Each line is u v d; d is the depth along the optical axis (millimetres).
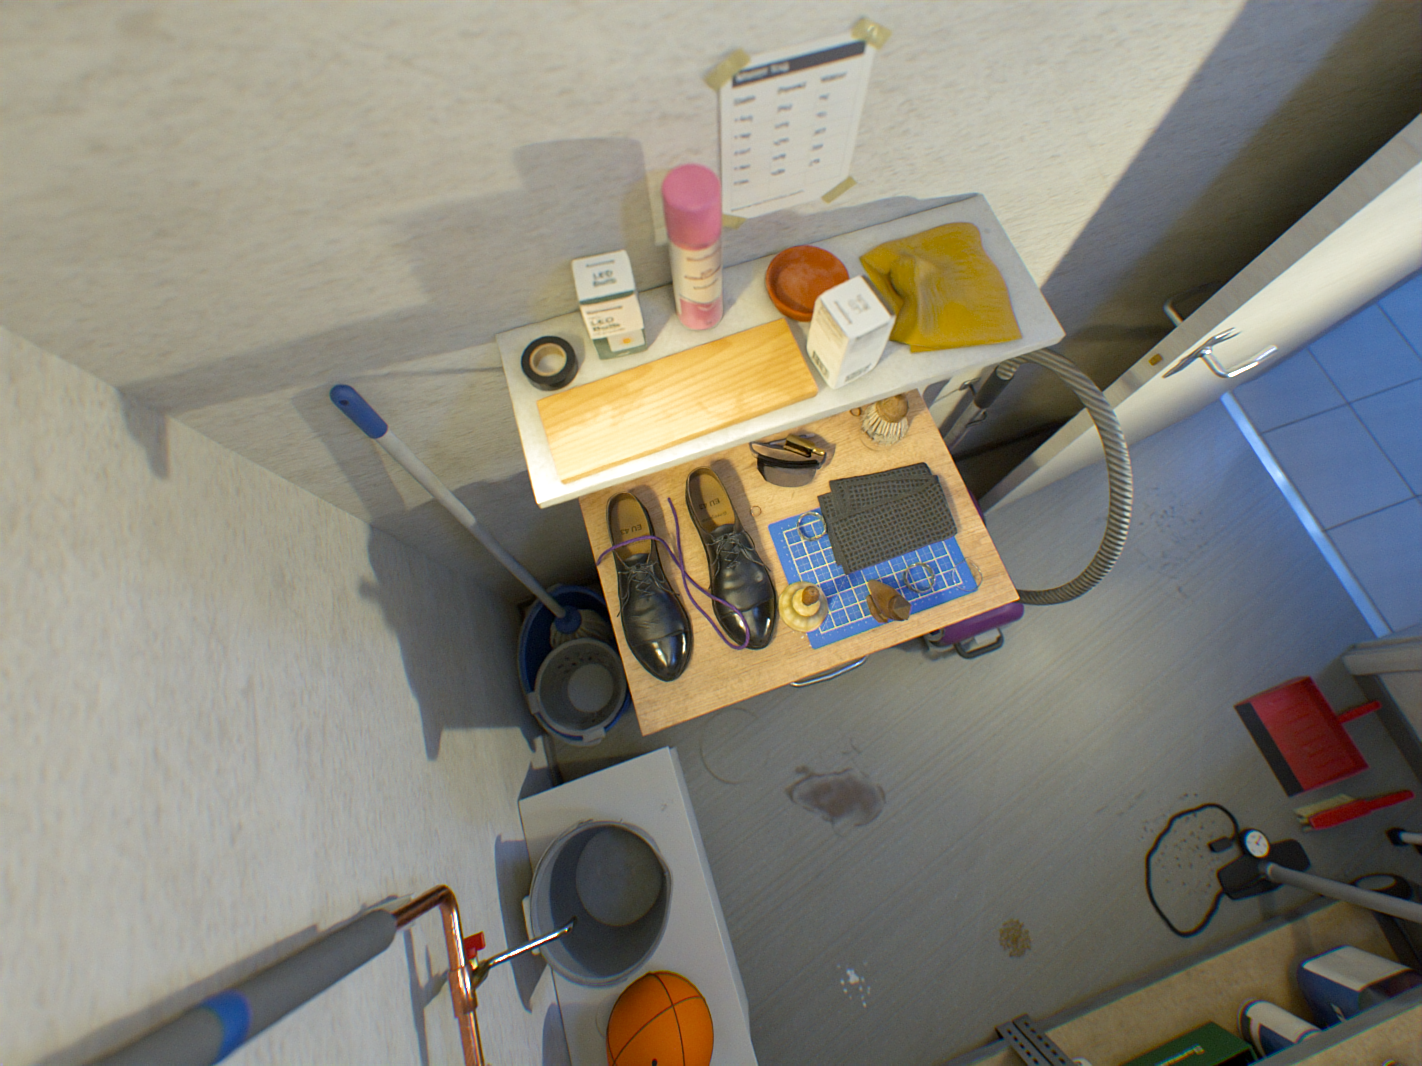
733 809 1866
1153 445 2243
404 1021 861
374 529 1226
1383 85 1006
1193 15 742
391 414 923
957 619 1168
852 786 1884
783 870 1813
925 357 821
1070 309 1391
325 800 843
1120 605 2058
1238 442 2246
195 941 599
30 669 530
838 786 1885
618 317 744
